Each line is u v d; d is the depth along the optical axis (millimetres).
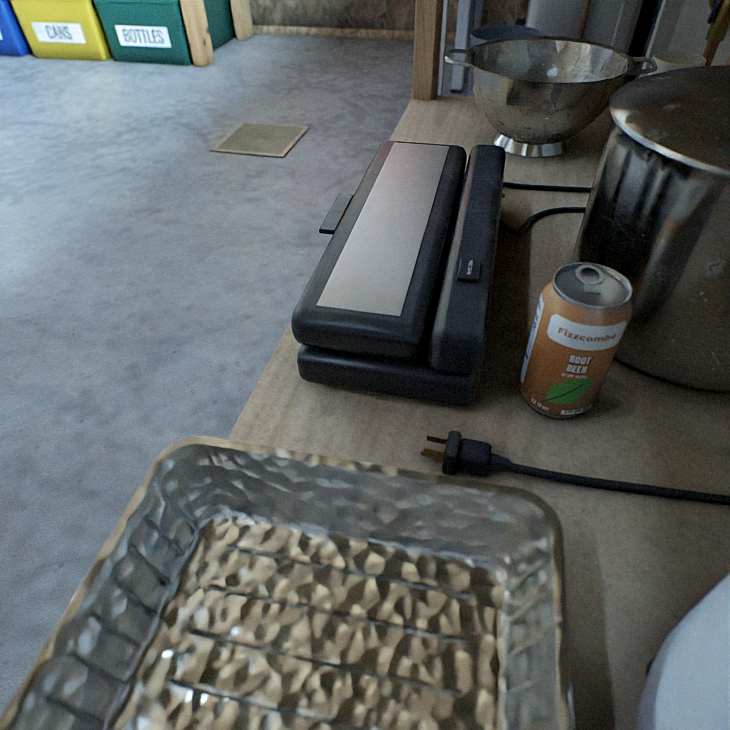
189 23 1797
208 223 1098
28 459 679
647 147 389
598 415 454
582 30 1575
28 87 1766
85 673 286
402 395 459
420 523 356
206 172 1272
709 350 436
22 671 503
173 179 1249
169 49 1878
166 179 1249
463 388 436
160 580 344
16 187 1235
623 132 413
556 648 264
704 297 410
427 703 304
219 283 945
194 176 1258
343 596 348
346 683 312
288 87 1711
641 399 466
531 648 290
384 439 440
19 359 814
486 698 305
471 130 909
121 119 1536
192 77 1807
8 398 756
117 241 1055
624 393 471
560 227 675
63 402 748
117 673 308
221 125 1487
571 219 689
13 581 565
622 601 343
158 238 1060
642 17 1791
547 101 724
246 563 366
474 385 436
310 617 339
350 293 446
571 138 876
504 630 329
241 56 1978
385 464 422
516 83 721
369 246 497
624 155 419
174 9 1783
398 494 346
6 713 249
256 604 346
